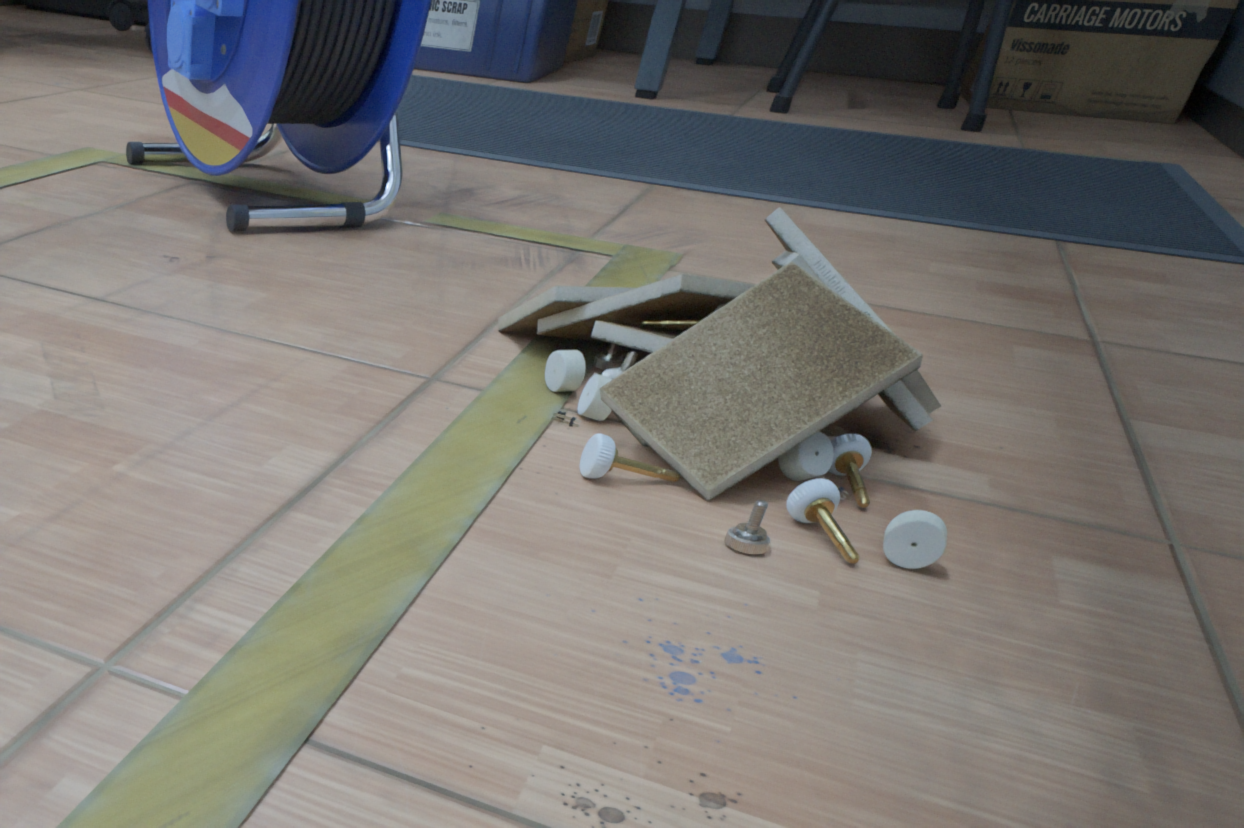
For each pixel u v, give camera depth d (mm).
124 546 522
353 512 568
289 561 521
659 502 603
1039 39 1986
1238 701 477
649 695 451
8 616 465
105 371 707
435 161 1359
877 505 618
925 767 424
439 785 395
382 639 471
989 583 550
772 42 2421
